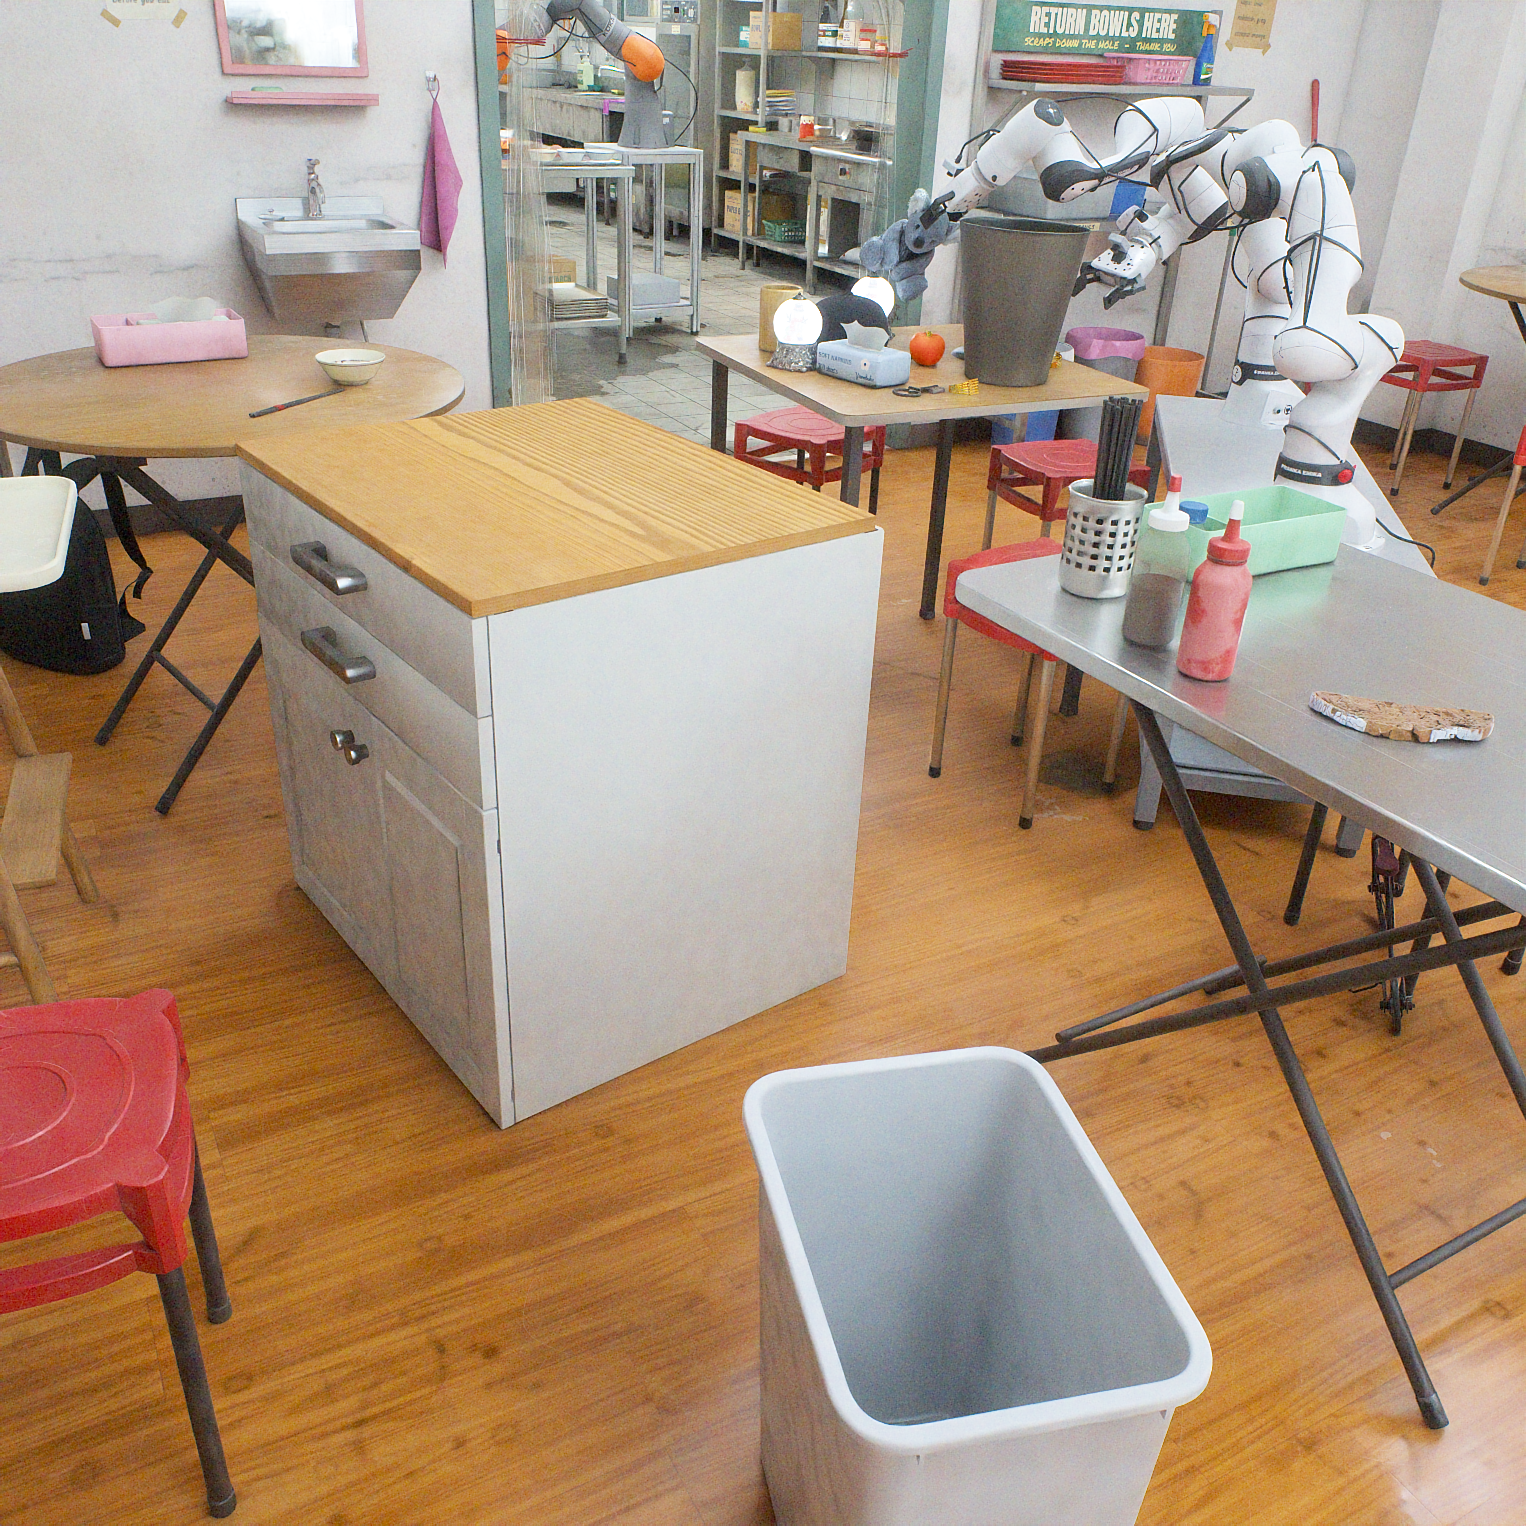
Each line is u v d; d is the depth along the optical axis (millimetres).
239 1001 2144
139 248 3680
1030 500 3315
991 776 2893
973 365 2803
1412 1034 2187
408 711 1789
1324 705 1458
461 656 1608
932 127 4623
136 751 2842
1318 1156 1616
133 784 2722
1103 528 1699
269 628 2171
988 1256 1430
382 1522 1415
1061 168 2853
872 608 1954
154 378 2565
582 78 11296
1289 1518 1458
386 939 2106
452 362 4211
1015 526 4376
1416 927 1876
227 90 3620
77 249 3614
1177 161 2764
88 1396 1529
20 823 1982
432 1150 1880
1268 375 3230
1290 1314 1694
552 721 1685
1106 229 4583
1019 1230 1357
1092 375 2909
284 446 2062
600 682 1707
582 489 1935
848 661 1968
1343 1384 1608
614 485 1958
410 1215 1777
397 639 1754
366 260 3628
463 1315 1644
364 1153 1870
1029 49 4658
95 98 3490
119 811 2630
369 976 2212
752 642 1838
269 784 2743
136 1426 1499
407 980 2096
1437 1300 1722
